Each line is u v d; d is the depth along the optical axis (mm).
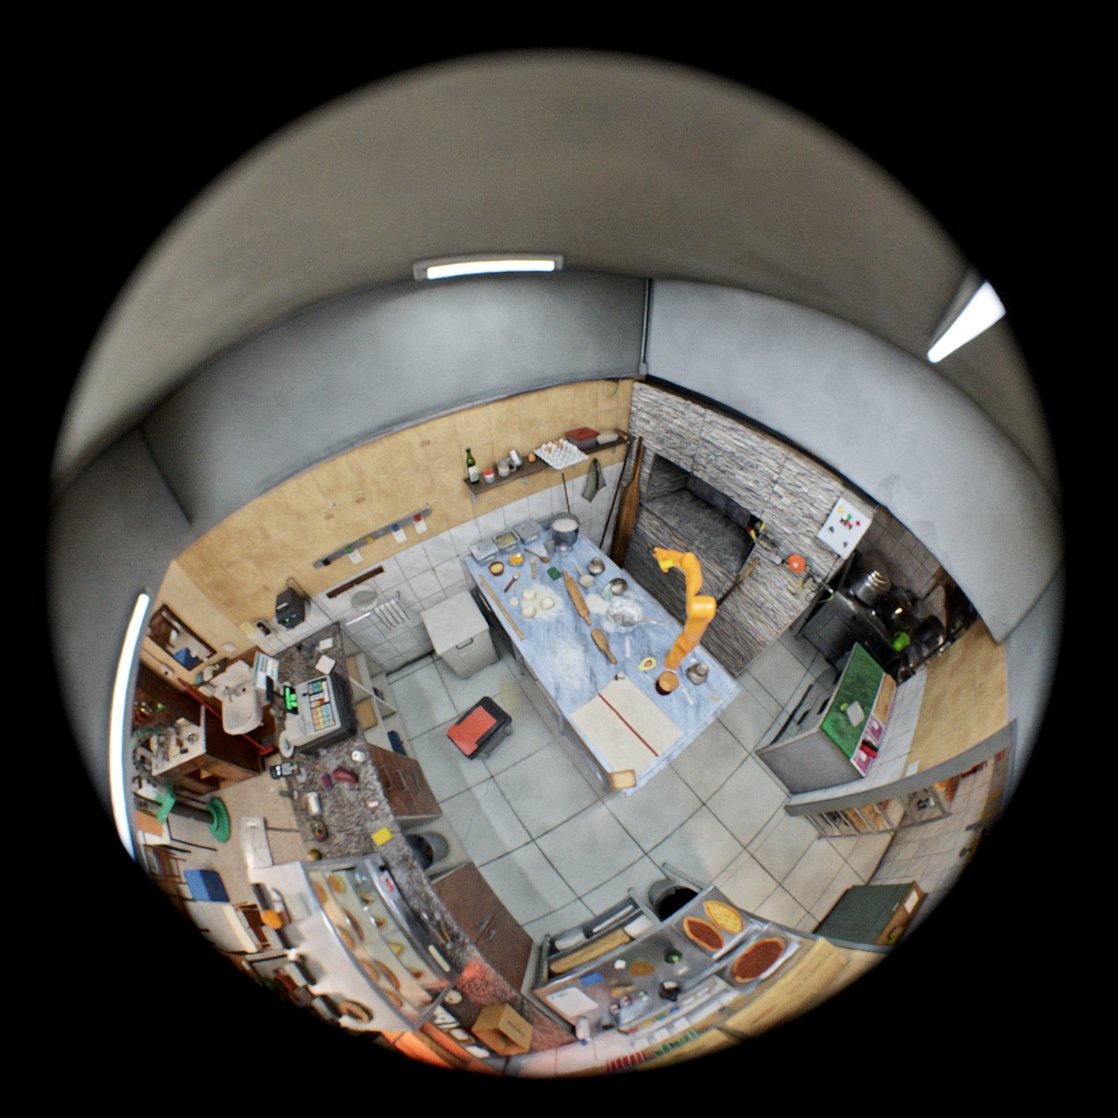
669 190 217
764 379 1306
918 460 692
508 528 2333
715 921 617
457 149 106
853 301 389
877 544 2140
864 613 1805
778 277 558
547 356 1592
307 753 1156
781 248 307
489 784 1928
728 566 2077
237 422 804
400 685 2476
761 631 1997
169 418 488
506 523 2289
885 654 1613
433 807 1585
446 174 163
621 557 3067
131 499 351
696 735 1340
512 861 1502
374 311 929
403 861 882
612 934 829
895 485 868
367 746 1305
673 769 1950
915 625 1597
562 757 2084
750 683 2372
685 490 2745
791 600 1668
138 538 402
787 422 1320
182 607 927
